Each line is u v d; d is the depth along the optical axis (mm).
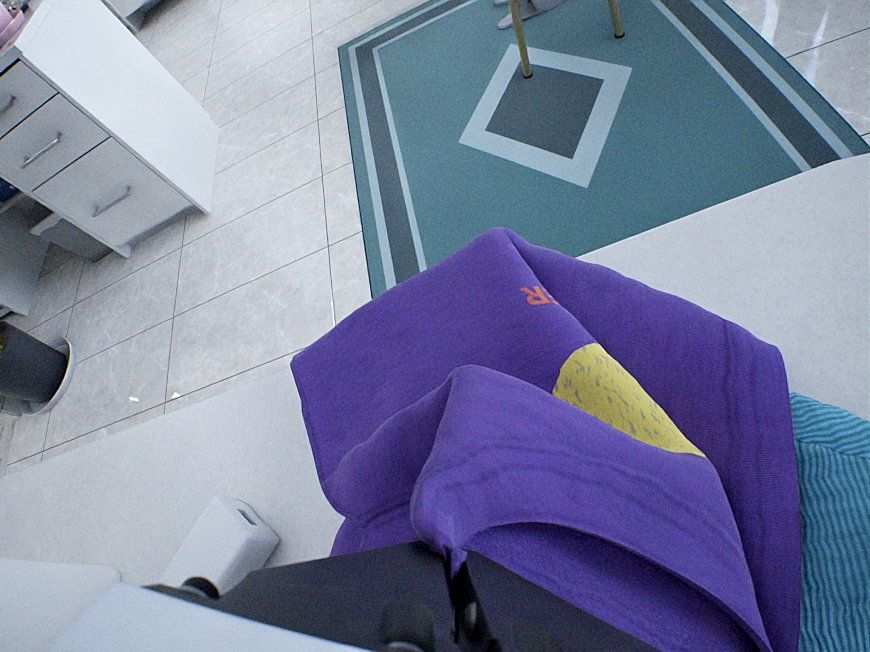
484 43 1545
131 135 1443
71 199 1536
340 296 1306
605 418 175
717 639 119
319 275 1370
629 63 1275
